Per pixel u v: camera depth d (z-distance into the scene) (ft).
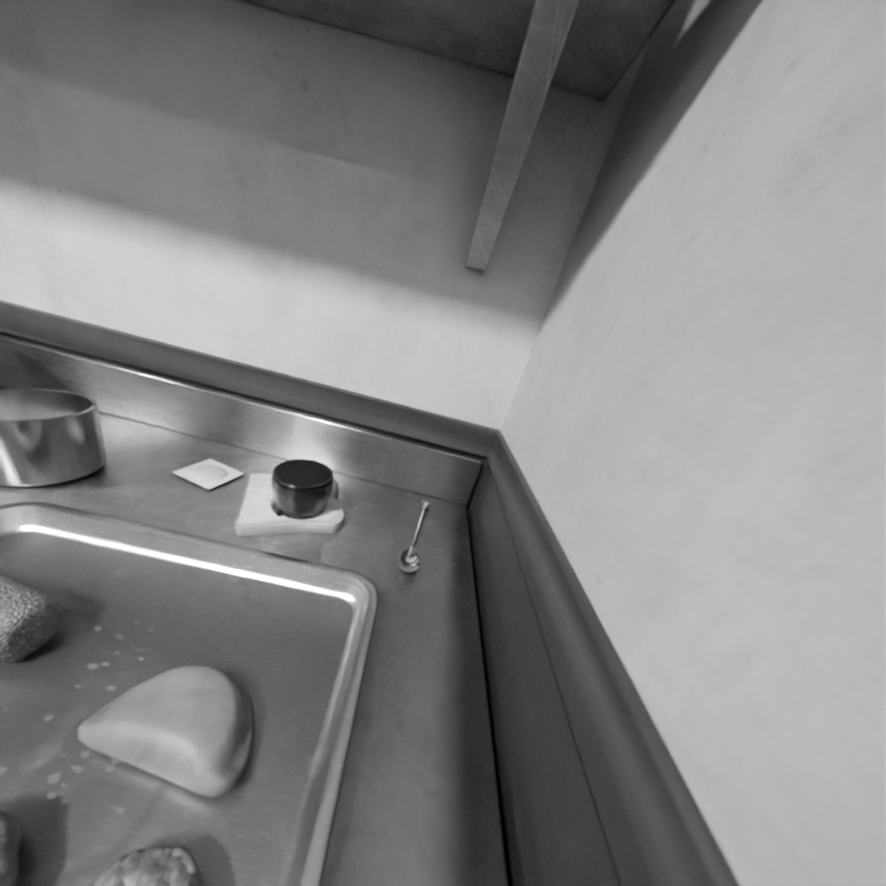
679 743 0.342
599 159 1.015
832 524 0.266
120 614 0.722
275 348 1.374
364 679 0.726
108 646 0.660
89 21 0.992
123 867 0.402
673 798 0.311
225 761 0.510
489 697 0.838
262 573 0.900
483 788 0.601
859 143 0.318
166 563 0.869
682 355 0.478
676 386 0.474
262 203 1.153
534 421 1.033
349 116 1.029
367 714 0.665
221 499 1.172
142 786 0.500
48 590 0.732
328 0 0.860
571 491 0.694
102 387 1.478
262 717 0.614
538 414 1.014
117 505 1.023
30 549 0.812
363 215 1.139
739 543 0.333
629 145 0.854
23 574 0.751
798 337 0.328
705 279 0.471
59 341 1.429
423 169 1.068
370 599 0.852
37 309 1.402
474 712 0.718
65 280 1.337
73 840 0.441
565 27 0.588
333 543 1.103
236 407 1.456
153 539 0.881
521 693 0.685
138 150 1.121
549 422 0.910
